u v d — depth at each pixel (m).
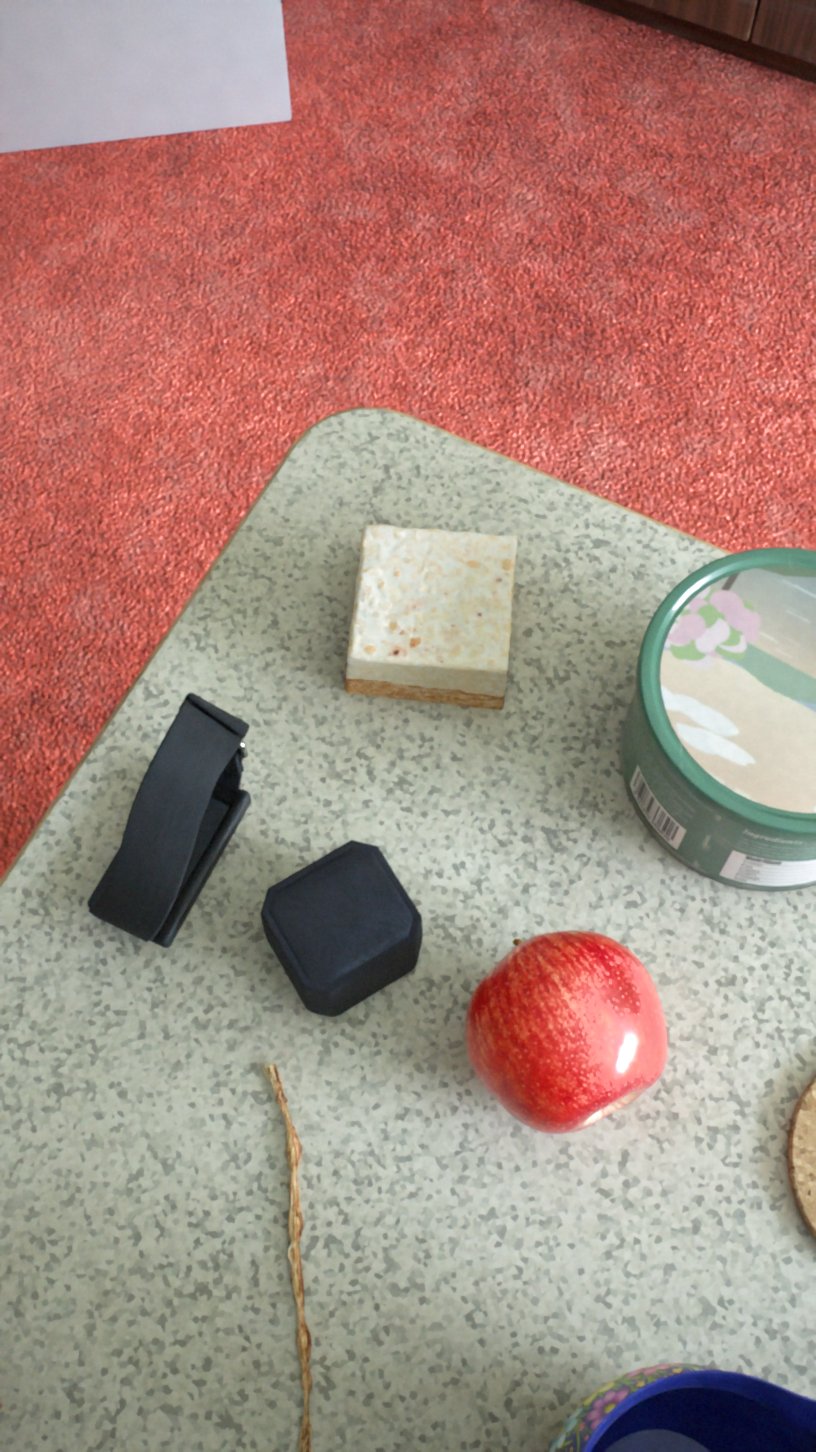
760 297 1.716
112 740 0.655
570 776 0.644
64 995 0.603
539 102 1.865
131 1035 0.595
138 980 0.605
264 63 1.769
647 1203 0.564
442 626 0.637
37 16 1.667
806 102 1.859
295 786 0.644
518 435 1.632
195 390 1.666
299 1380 0.537
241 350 1.691
